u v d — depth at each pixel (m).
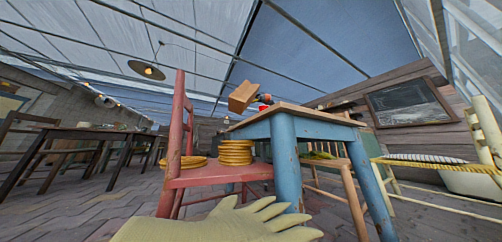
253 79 2.652
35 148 0.776
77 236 0.451
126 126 4.996
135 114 5.510
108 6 1.128
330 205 0.722
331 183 1.150
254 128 0.472
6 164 1.774
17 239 0.434
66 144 1.871
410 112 1.330
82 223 0.524
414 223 0.565
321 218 0.591
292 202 0.241
